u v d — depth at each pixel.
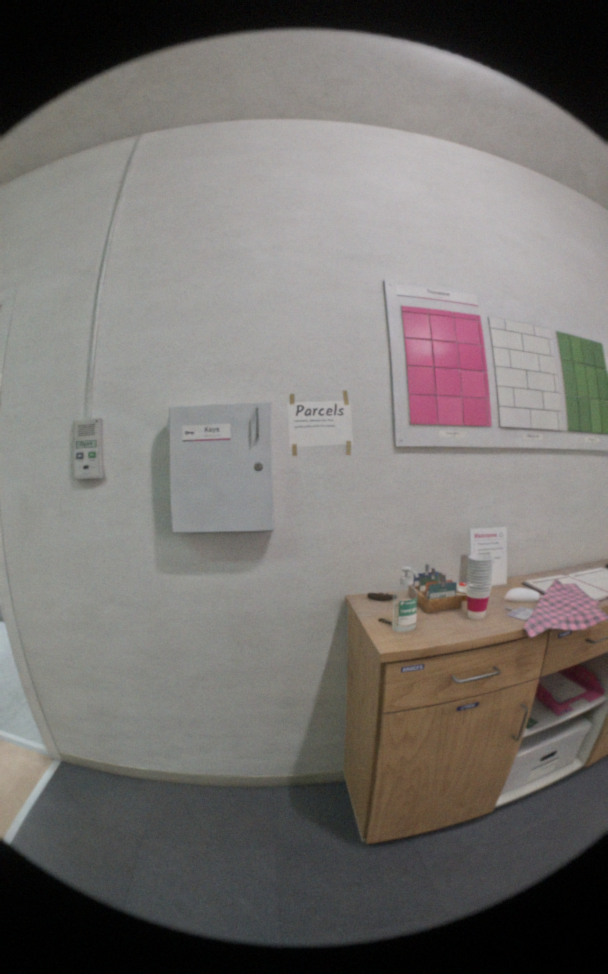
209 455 1.159
